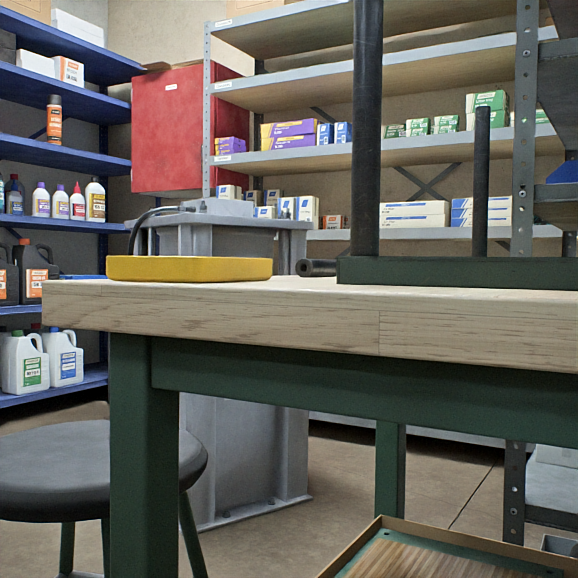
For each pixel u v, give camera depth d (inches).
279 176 121.18
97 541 60.92
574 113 53.92
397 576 35.43
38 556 57.67
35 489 26.79
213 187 113.92
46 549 59.09
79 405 118.69
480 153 37.99
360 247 19.97
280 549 59.70
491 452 91.84
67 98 117.78
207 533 63.04
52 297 20.34
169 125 118.51
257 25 103.49
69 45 114.16
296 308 15.72
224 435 67.99
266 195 112.50
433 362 15.39
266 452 71.67
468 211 85.97
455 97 103.55
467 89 102.52
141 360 20.04
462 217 86.43
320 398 17.01
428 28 103.86
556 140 83.99
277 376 17.69
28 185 125.78
